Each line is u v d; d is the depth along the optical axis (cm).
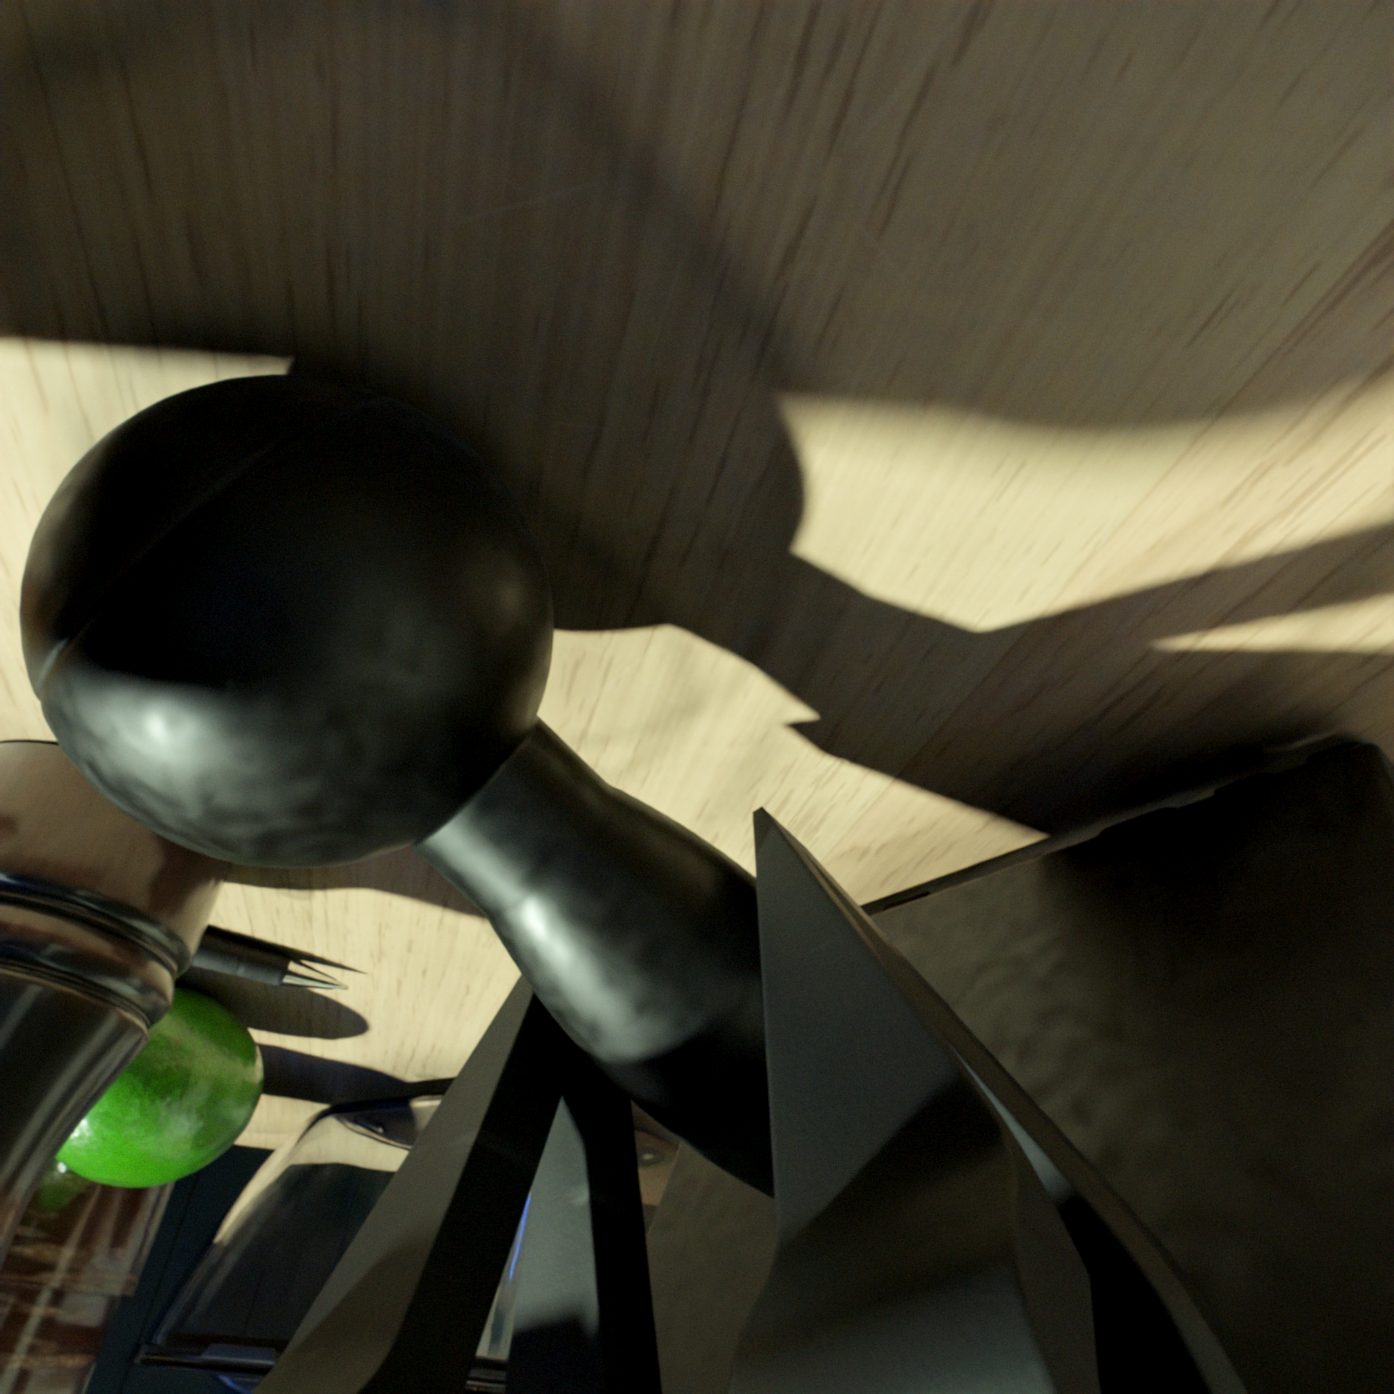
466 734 8.8
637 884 10.1
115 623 7.5
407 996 27.7
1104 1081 12.5
